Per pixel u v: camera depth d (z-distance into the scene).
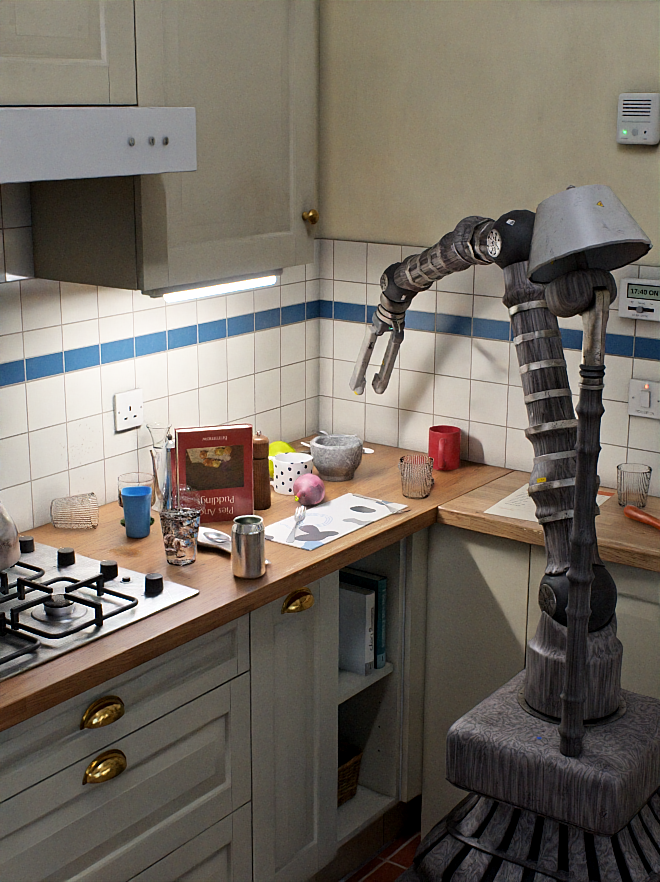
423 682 3.145
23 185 2.650
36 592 2.441
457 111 3.175
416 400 3.410
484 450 3.317
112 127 2.201
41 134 2.080
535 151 3.074
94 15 2.331
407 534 2.898
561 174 3.047
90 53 2.339
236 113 2.673
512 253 2.520
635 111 2.872
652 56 2.862
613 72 2.922
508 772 2.410
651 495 3.067
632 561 2.716
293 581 2.571
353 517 2.894
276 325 3.393
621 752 2.368
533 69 3.035
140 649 2.234
